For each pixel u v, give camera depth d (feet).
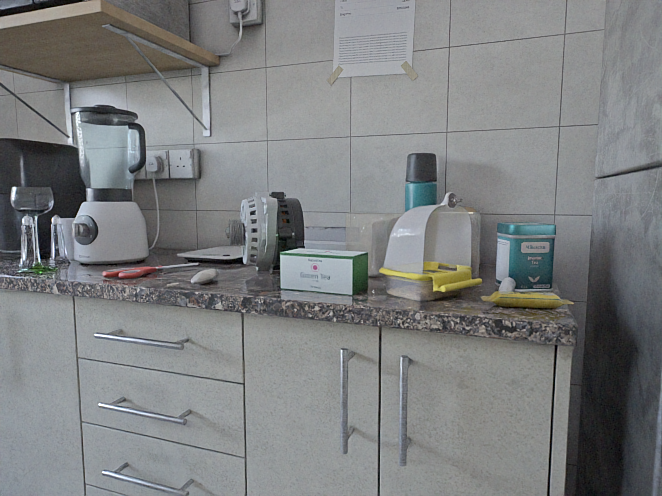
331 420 2.554
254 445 2.751
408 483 2.433
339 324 2.477
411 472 2.421
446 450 2.342
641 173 2.059
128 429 3.094
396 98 3.879
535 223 2.755
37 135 5.360
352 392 2.492
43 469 3.432
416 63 3.793
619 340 2.322
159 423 2.994
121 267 3.522
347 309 2.310
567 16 3.386
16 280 3.132
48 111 5.262
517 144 3.590
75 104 5.112
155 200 4.868
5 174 3.834
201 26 4.458
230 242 3.178
